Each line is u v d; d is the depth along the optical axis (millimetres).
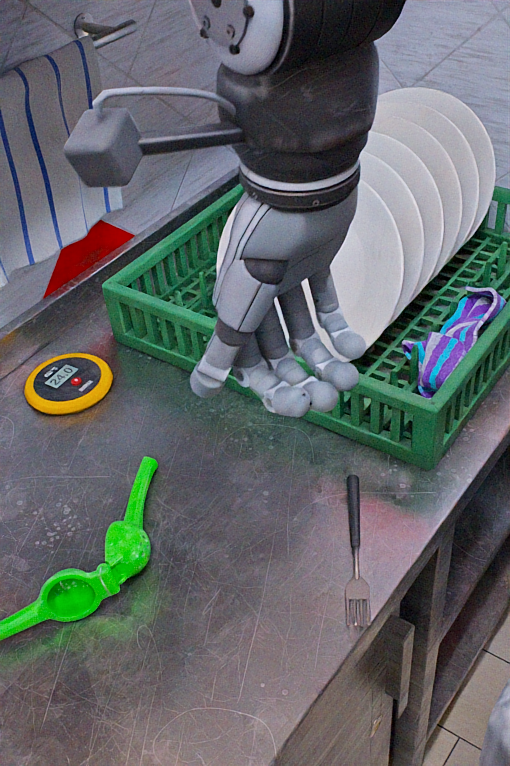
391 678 1123
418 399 924
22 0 1005
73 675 814
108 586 847
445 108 1192
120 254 1277
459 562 1290
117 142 333
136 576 897
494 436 1008
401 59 1313
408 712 1287
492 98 1260
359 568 881
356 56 369
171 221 1345
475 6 1192
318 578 876
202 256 1305
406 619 1129
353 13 335
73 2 1065
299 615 844
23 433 1080
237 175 1444
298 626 835
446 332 1079
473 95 1276
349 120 371
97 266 1256
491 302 1087
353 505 929
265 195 399
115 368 1165
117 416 1090
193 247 1270
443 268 1256
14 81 949
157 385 1130
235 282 441
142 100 1228
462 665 1511
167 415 1084
